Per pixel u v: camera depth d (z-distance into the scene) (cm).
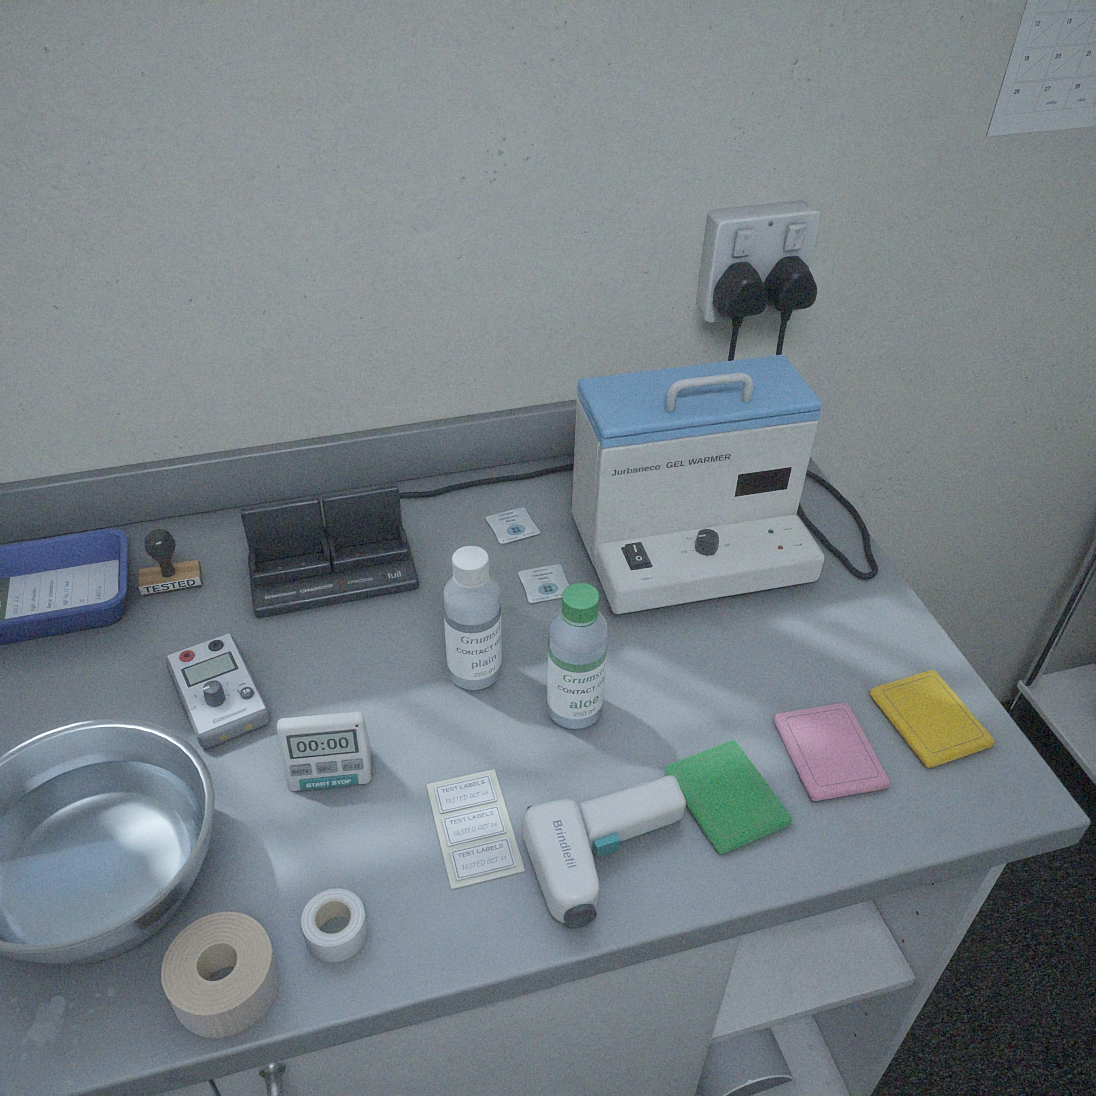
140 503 115.5
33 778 86.1
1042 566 175.2
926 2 104.7
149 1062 74.4
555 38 97.0
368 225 103.8
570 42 97.6
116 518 115.9
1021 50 111.0
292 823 89.1
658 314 120.4
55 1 84.3
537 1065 98.0
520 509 120.1
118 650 103.2
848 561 114.0
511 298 113.7
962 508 159.1
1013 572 174.0
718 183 111.5
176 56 89.3
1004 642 187.5
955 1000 171.3
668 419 101.9
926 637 106.7
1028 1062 164.2
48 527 114.3
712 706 99.5
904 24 105.6
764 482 109.9
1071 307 137.8
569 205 108.4
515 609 108.5
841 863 87.3
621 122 104.1
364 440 118.3
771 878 86.2
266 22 89.5
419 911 83.4
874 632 107.1
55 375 105.0
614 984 91.0
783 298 114.7
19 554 108.5
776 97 106.9
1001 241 127.3
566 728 97.2
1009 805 91.9
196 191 97.1
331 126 96.6
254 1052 76.0
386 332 112.2
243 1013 74.8
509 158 103.3
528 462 127.0
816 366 132.3
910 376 137.9
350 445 118.2
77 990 78.1
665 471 105.5
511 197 106.1
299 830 88.6
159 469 113.4
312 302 107.6
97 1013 76.9
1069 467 159.8
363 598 108.9
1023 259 130.2
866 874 86.6
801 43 103.9
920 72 109.6
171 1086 75.9
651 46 100.0
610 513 107.5
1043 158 121.0
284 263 104.0
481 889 84.9
